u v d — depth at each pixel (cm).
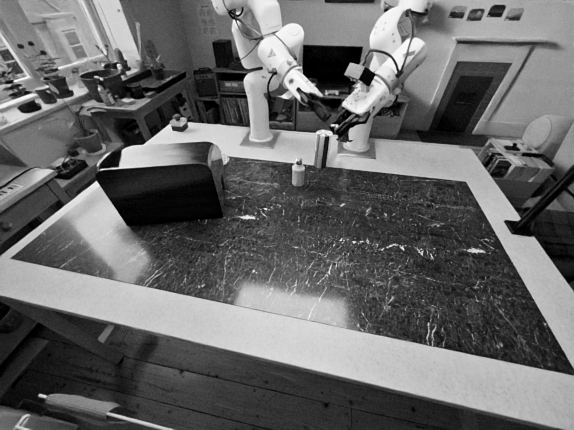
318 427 105.6
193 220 84.3
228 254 73.6
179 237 78.6
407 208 87.9
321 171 105.6
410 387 49.3
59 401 58.6
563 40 235.5
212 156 74.5
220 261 71.7
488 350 53.9
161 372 121.0
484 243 75.9
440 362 52.5
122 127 216.3
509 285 65.4
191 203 78.7
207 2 266.1
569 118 177.0
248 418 108.0
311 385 116.6
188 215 82.2
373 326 57.9
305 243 76.5
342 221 83.4
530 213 75.0
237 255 73.3
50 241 77.8
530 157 173.5
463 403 47.3
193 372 121.1
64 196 127.1
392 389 49.3
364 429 105.0
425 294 63.7
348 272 68.7
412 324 58.1
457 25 242.0
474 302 62.0
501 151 179.1
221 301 62.7
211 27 281.3
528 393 48.4
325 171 105.6
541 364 51.9
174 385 117.1
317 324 58.5
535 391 48.7
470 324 58.0
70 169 147.9
